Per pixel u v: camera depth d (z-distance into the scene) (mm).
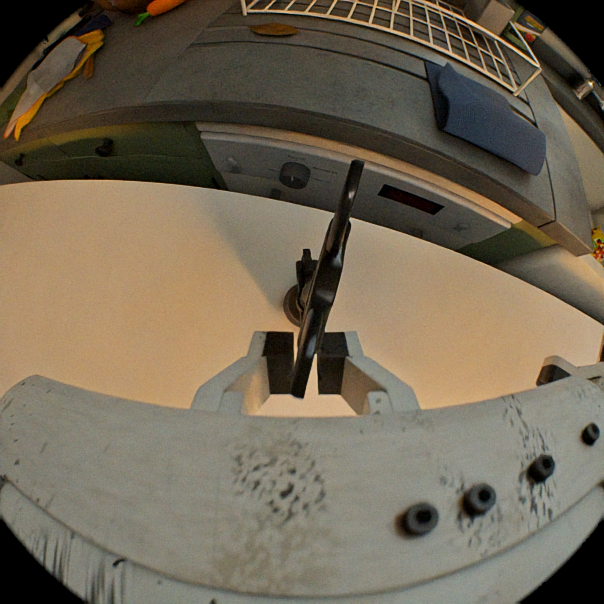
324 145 276
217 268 236
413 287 239
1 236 229
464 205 294
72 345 226
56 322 227
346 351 87
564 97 243
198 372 230
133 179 510
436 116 205
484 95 207
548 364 90
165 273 234
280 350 88
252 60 206
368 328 236
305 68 207
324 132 232
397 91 208
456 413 50
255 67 206
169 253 235
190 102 206
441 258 242
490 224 308
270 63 206
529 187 207
